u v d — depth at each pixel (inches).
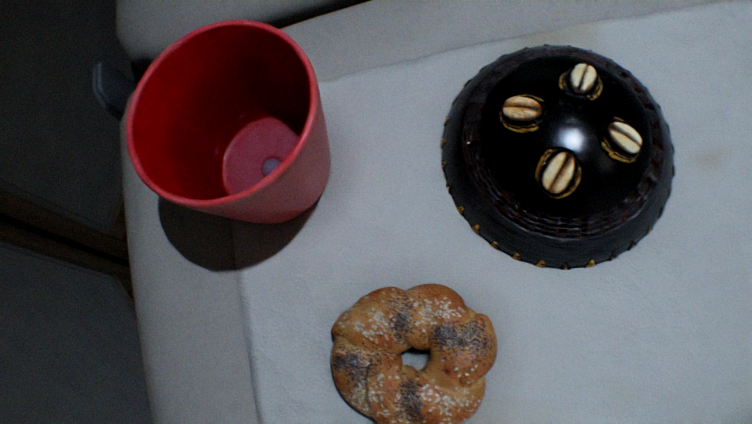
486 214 12.96
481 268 13.28
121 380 27.28
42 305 25.57
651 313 12.40
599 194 11.93
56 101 29.80
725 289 12.23
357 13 15.83
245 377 13.44
